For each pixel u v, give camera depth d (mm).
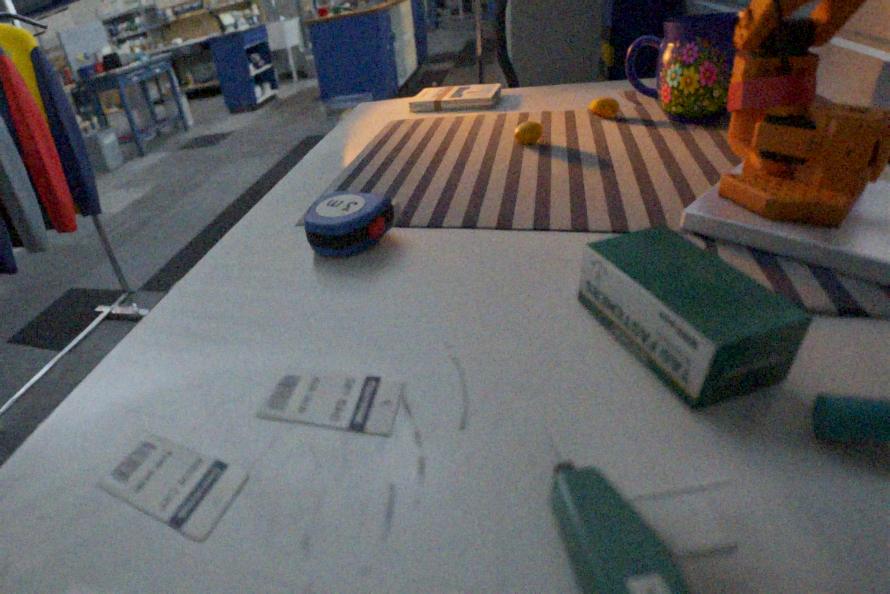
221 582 214
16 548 249
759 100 324
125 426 317
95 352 2071
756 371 219
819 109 294
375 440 266
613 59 1170
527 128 571
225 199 3349
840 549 159
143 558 232
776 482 188
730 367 214
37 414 1789
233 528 237
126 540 242
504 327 319
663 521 179
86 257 3022
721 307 224
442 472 239
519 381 277
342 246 430
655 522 190
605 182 459
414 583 196
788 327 205
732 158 446
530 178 502
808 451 194
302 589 204
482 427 256
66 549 244
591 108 618
